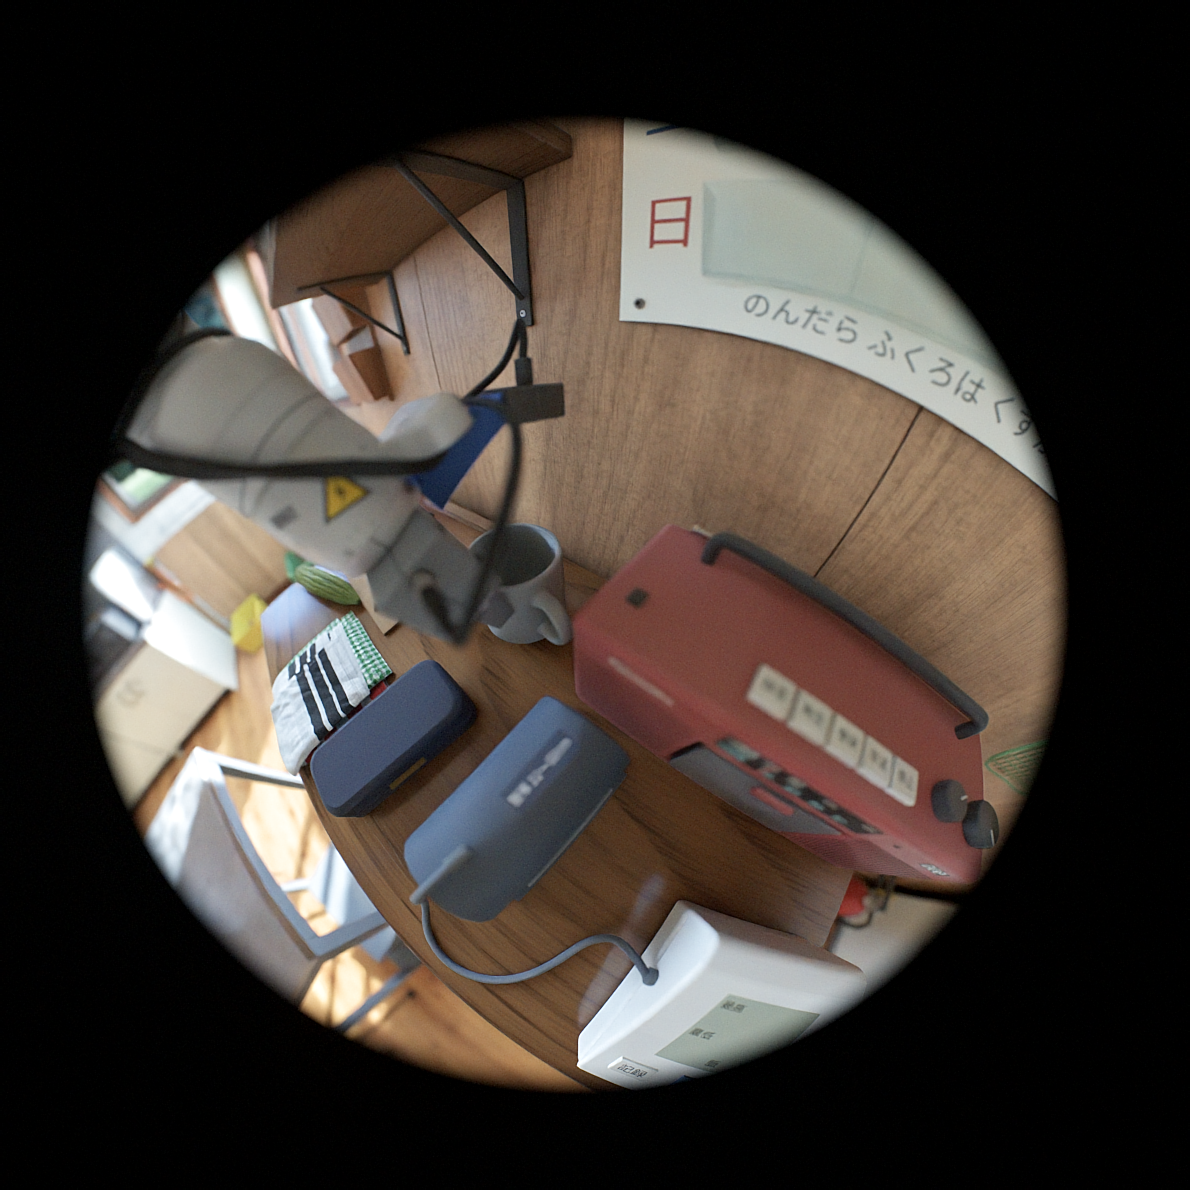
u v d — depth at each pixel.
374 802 0.158
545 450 0.258
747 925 0.095
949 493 0.067
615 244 0.087
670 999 0.054
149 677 0.428
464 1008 0.286
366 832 0.151
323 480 0.079
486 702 0.231
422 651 0.263
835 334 0.064
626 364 0.152
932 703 0.085
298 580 0.297
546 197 0.071
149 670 0.428
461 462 0.140
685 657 0.120
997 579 0.058
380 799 0.162
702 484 0.184
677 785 0.184
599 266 0.103
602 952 0.105
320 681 0.218
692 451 0.172
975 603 0.074
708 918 0.095
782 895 0.113
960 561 0.075
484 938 0.110
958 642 0.091
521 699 0.234
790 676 0.110
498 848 0.108
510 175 0.056
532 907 0.129
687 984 0.057
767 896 0.116
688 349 0.122
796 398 0.104
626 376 0.159
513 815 0.119
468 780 0.142
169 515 0.546
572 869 0.148
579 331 0.149
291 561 1.306
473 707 0.216
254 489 0.061
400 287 0.176
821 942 0.077
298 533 0.084
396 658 0.257
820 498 0.130
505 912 0.125
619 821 0.170
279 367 0.050
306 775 0.171
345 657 0.238
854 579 0.141
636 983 0.077
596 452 0.225
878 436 0.083
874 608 0.138
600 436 0.210
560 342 0.163
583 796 0.133
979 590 0.070
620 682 0.145
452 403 0.093
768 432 0.128
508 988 0.084
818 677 0.108
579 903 0.131
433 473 0.133
